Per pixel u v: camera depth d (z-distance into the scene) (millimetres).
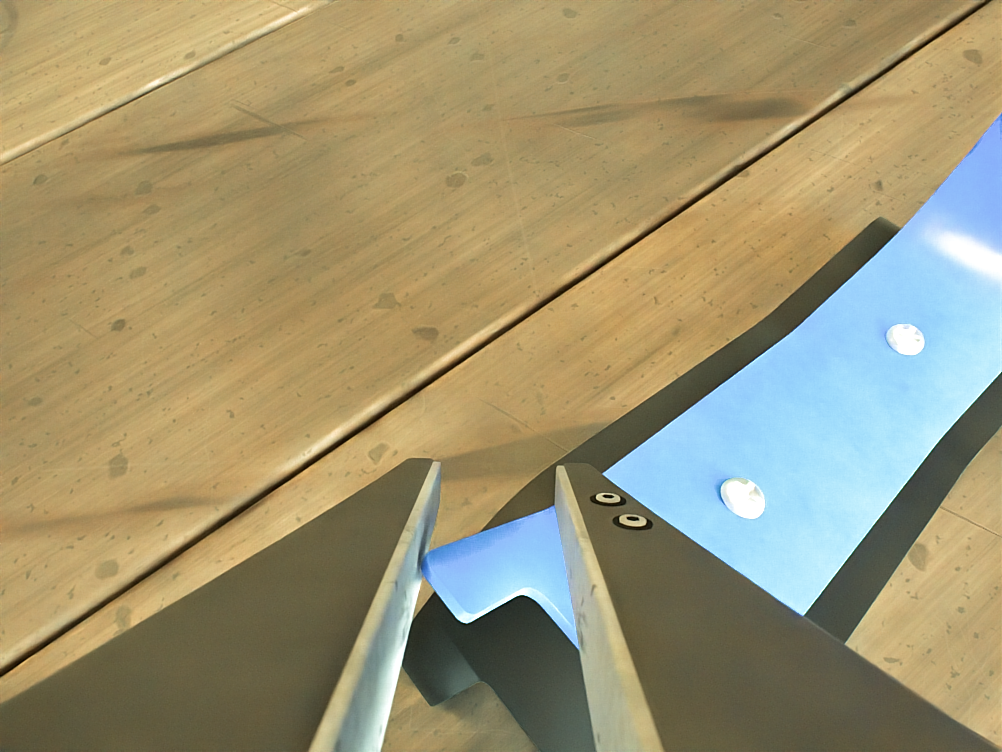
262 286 188
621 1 240
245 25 251
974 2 224
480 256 186
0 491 162
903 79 207
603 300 175
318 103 225
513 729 127
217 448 163
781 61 216
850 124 199
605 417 158
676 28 229
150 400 172
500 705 130
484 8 244
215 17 256
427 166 206
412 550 66
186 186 211
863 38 219
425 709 130
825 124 200
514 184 199
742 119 205
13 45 258
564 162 202
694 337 167
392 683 55
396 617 57
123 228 204
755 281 174
